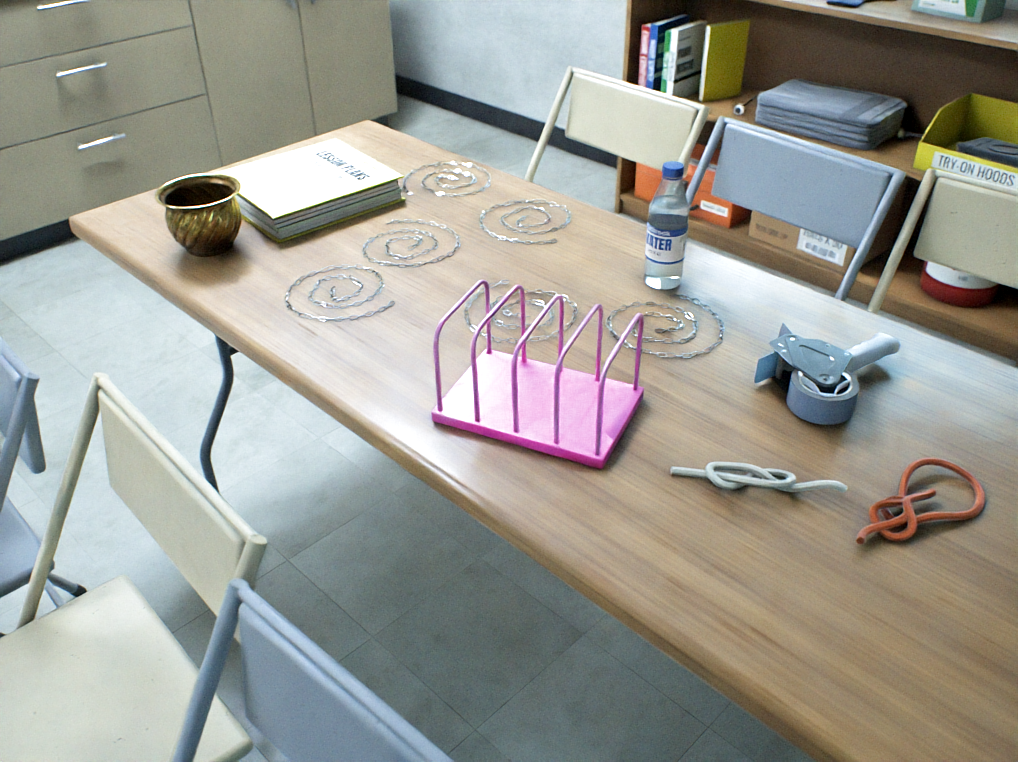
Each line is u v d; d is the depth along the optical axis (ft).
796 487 3.729
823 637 3.159
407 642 6.151
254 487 7.430
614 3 11.524
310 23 12.049
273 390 8.517
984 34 7.752
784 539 3.540
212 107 11.536
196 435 7.989
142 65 10.702
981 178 8.263
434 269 5.339
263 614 3.063
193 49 11.062
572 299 5.039
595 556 3.481
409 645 6.131
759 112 9.599
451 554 6.800
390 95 13.459
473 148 13.334
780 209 6.651
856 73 9.686
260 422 8.126
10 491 7.430
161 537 4.012
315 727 2.995
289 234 5.682
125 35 10.429
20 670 4.202
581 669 5.957
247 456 7.749
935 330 9.191
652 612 3.258
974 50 8.782
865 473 3.844
